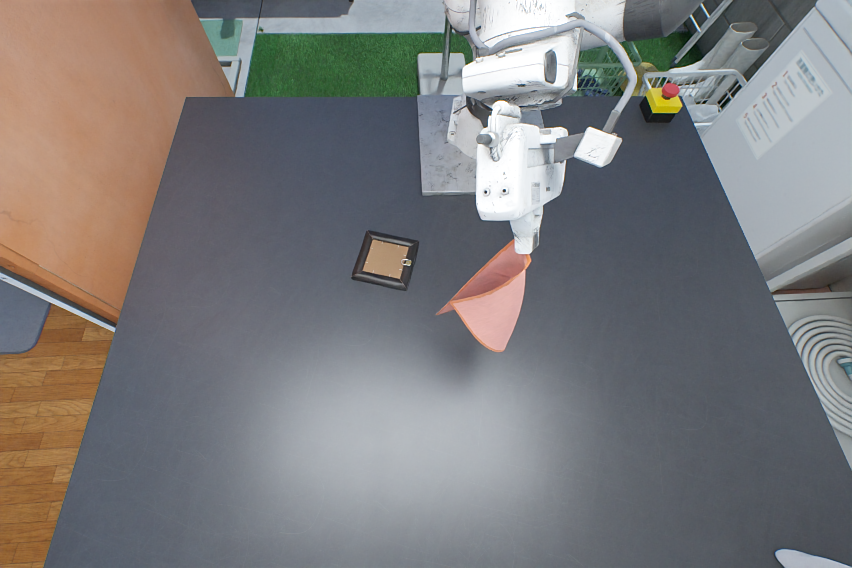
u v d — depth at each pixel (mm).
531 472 685
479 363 764
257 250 855
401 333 785
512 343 784
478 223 903
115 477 662
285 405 720
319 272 837
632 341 793
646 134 1039
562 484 679
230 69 2154
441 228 894
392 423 713
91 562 612
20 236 696
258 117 1022
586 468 691
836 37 1112
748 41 1979
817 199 1178
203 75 1393
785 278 1321
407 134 1013
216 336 771
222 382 734
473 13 363
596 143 318
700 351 789
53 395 1437
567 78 333
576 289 839
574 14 319
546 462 693
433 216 907
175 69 1215
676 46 2409
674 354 784
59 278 775
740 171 1438
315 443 694
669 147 1022
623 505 668
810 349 1397
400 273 830
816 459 709
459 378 751
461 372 756
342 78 2203
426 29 2408
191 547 624
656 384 758
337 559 623
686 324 813
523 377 756
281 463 679
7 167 678
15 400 1426
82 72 850
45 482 1319
